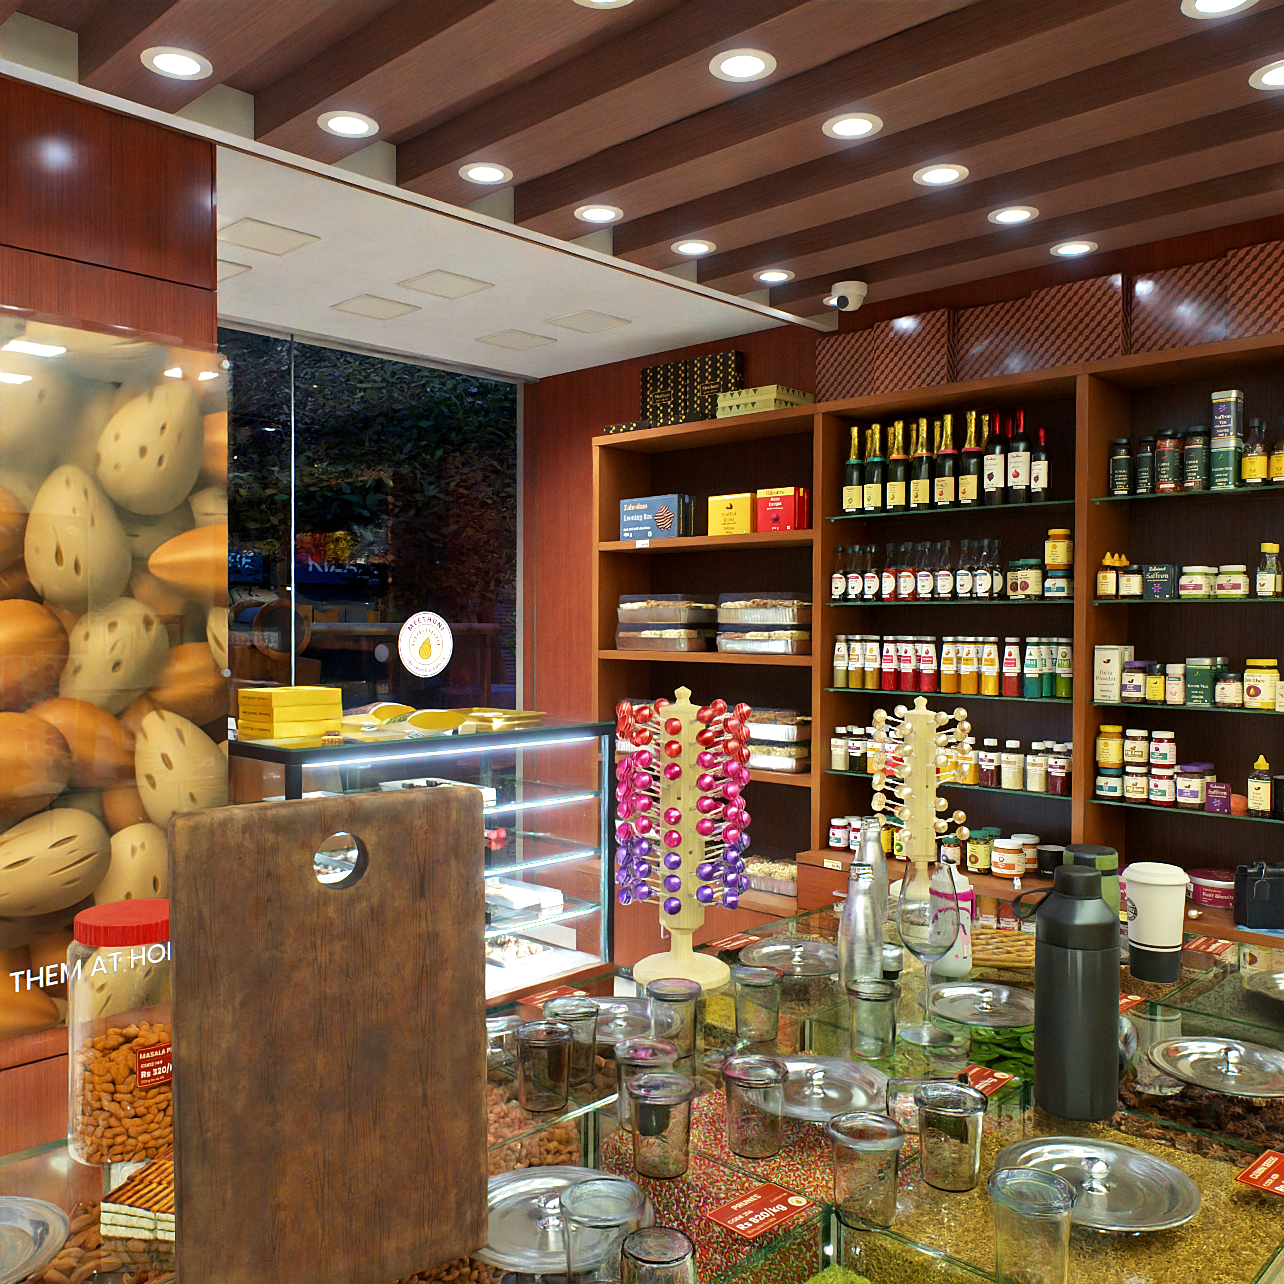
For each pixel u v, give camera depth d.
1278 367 3.305
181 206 2.638
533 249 3.639
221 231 3.459
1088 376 3.398
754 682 4.673
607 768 3.487
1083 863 1.535
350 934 0.928
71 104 2.463
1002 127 2.642
